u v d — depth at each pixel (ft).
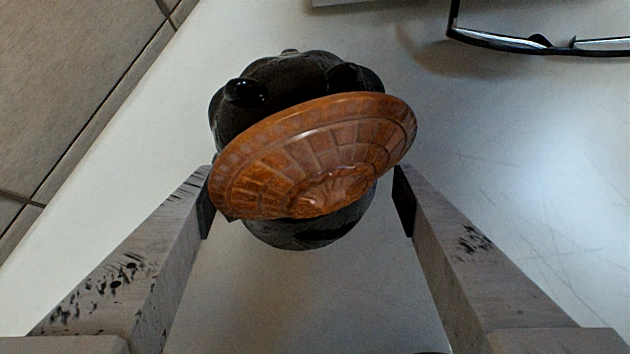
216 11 0.922
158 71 0.891
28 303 0.785
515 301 0.337
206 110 0.868
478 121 0.849
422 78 0.874
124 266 0.375
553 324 0.314
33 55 0.986
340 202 0.514
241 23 0.914
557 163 0.825
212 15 0.920
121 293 0.343
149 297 0.344
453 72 0.875
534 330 0.295
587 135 0.837
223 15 0.919
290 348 0.756
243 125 0.530
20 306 0.785
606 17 0.897
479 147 0.836
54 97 1.100
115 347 0.282
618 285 0.769
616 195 0.807
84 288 0.348
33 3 0.922
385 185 0.822
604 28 0.891
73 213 0.824
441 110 0.856
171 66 0.893
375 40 0.897
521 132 0.841
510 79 0.869
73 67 1.105
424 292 0.774
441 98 0.862
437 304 0.419
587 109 0.850
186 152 0.848
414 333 0.758
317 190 0.497
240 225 0.811
